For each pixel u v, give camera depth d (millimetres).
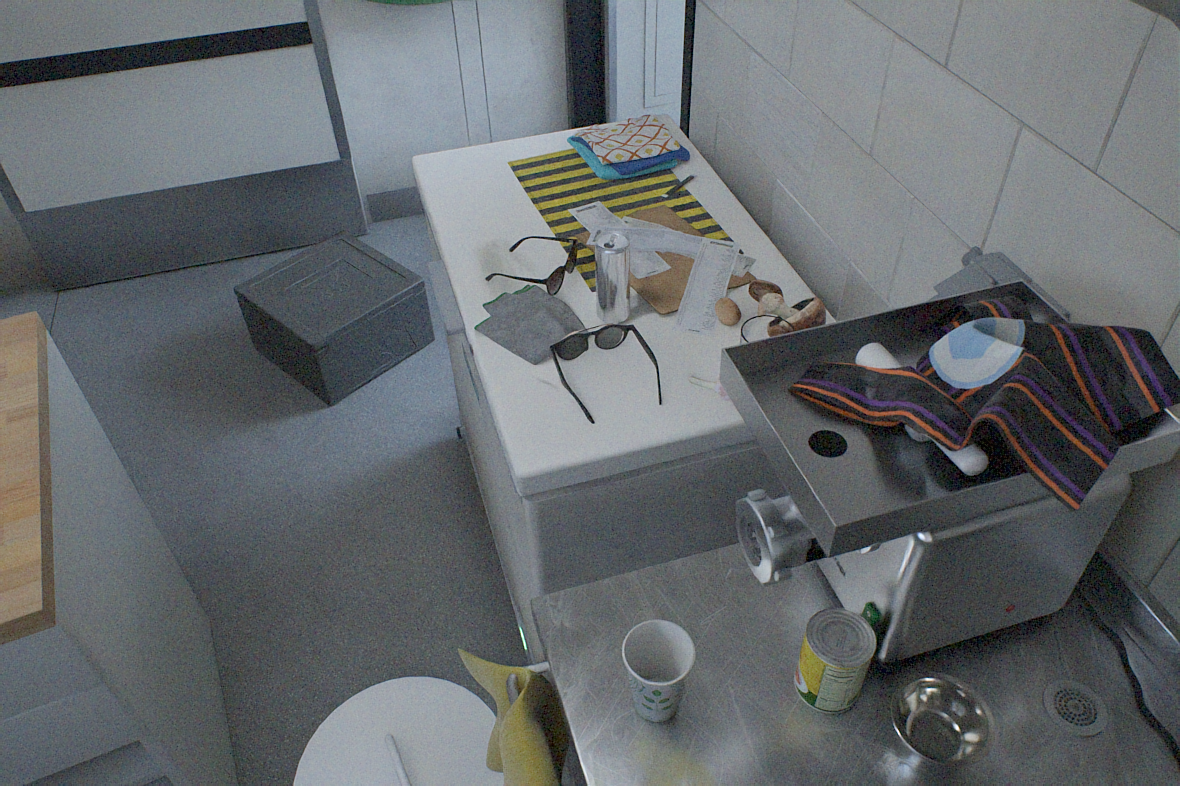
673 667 1061
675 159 1934
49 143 2813
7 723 1207
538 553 1458
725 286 1617
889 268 1498
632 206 1838
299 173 3108
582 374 1477
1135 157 981
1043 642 1113
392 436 2594
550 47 3169
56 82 2707
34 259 3131
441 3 2966
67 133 2809
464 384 2088
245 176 3060
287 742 1939
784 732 1039
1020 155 1148
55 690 1206
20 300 3119
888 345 1018
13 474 1257
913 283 1441
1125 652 1093
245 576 2256
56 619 1133
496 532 2146
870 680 1083
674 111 3340
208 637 2081
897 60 1353
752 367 988
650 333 1548
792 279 1648
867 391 938
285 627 2146
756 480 1497
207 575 2261
